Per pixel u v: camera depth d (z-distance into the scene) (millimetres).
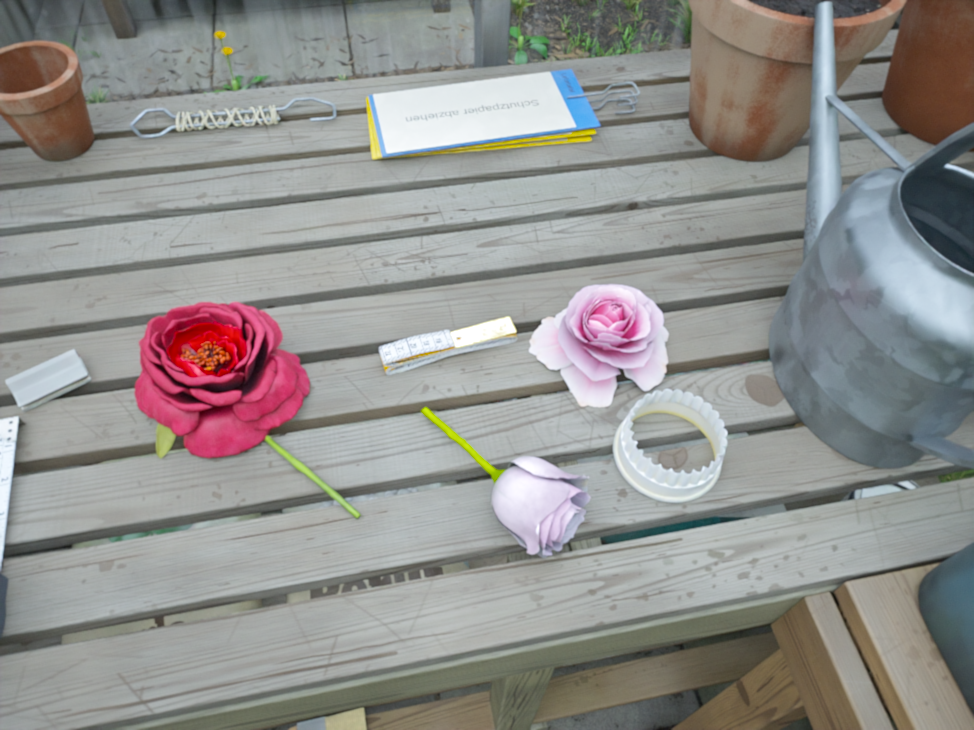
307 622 458
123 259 631
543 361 574
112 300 604
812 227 584
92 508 498
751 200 693
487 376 569
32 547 493
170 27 2263
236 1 2361
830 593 498
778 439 542
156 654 445
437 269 633
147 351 501
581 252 649
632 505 509
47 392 539
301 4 2360
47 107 644
